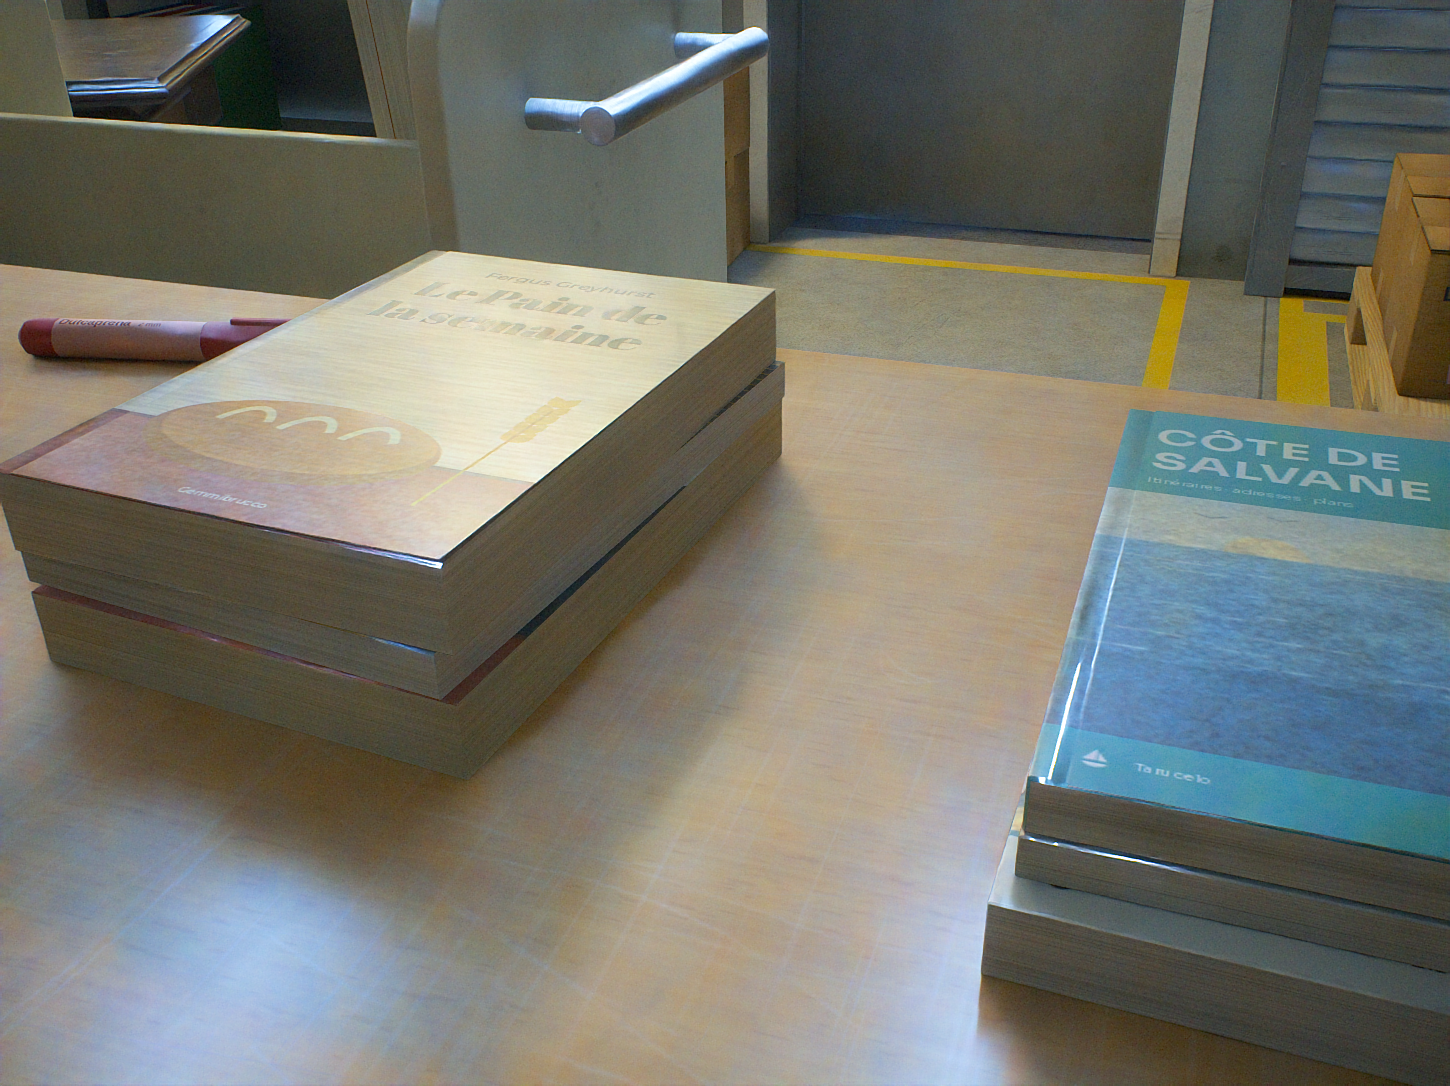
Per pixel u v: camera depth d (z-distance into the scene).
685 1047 0.274
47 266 1.115
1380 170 3.045
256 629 0.358
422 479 0.356
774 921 0.303
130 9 4.006
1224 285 3.299
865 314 3.175
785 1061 0.270
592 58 0.862
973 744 0.357
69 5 4.069
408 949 0.298
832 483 0.489
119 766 0.356
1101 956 0.275
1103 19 3.400
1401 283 2.463
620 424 0.391
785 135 3.659
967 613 0.412
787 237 3.712
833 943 0.297
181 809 0.341
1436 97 2.946
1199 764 0.276
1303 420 0.528
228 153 1.009
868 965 0.292
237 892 0.315
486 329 0.454
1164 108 3.446
